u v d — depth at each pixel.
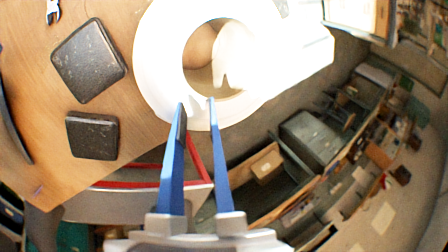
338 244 1.022
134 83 0.198
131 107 0.215
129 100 0.208
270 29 0.126
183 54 0.207
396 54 1.525
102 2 0.115
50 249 0.174
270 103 1.582
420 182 0.762
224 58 0.203
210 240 0.057
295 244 1.252
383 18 0.557
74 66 0.127
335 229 1.033
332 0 0.913
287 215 1.194
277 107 1.674
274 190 1.836
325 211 1.383
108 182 0.486
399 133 1.243
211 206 1.402
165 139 0.278
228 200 0.067
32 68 0.097
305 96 1.821
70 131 0.163
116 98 0.196
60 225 0.863
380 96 1.495
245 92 0.157
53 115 0.149
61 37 0.108
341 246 0.986
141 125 0.240
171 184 0.075
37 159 0.154
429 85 0.920
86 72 0.140
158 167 1.126
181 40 0.102
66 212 0.407
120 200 0.514
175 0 0.083
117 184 0.503
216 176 0.075
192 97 0.134
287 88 1.572
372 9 0.605
